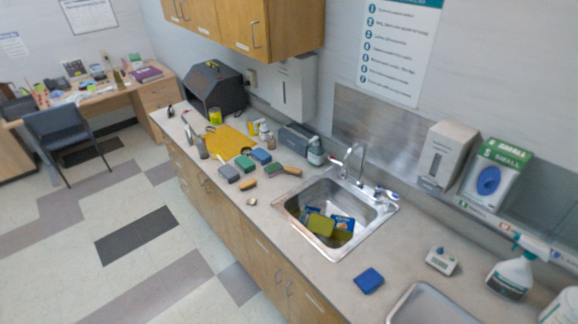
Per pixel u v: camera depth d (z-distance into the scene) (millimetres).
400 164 1344
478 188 1027
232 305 1941
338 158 1646
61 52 3011
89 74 3253
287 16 1188
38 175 3087
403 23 1055
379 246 1202
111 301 1997
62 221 2575
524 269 923
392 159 1368
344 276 1107
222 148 1772
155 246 2330
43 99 2797
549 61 794
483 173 990
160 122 2052
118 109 3611
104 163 3198
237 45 1362
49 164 3132
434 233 1239
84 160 3256
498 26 847
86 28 3048
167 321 1880
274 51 1227
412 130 1217
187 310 1928
